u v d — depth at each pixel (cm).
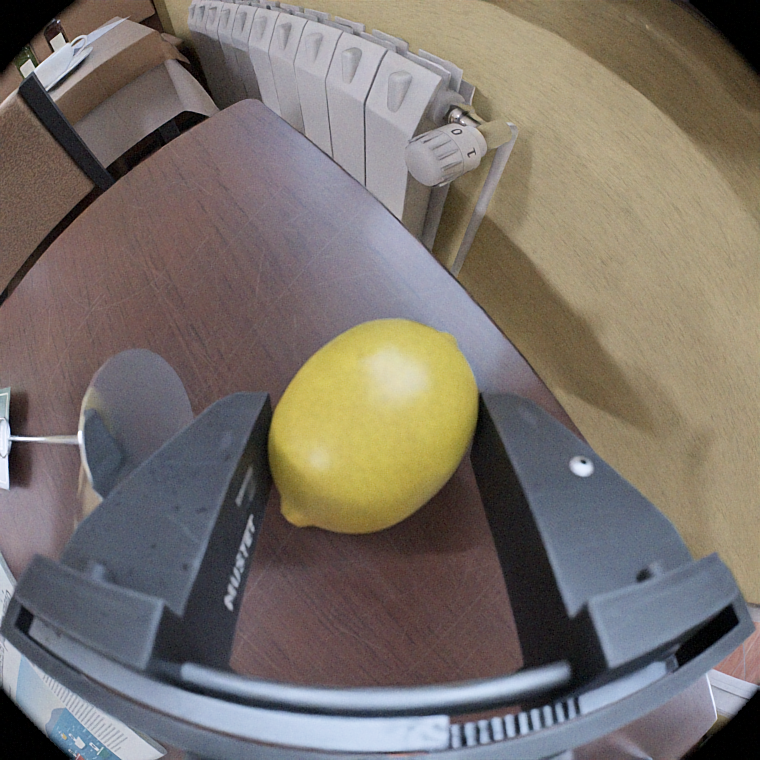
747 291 19.1
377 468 8.2
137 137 39.9
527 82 25.7
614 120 21.4
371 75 28.7
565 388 59.4
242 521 7.8
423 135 25.8
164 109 39.0
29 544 11.6
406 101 28.3
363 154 40.3
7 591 9.9
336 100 35.0
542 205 37.9
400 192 40.3
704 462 34.7
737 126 10.3
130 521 5.9
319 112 40.1
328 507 8.5
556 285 45.6
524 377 14.2
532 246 44.7
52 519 12.1
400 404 8.5
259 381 14.0
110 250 15.3
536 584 5.9
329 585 12.3
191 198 16.0
